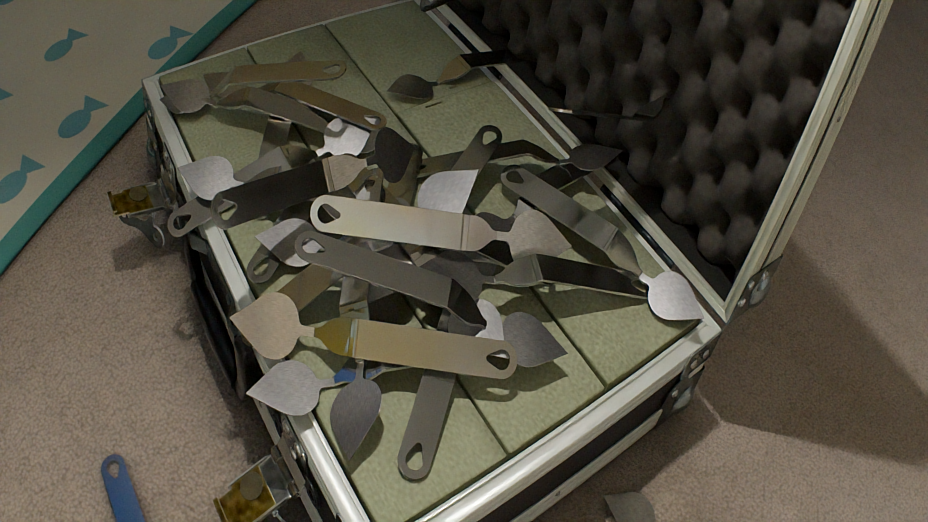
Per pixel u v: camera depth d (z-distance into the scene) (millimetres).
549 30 645
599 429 469
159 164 628
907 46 1215
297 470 447
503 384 462
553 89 672
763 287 529
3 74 728
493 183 578
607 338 496
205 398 528
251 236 508
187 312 575
